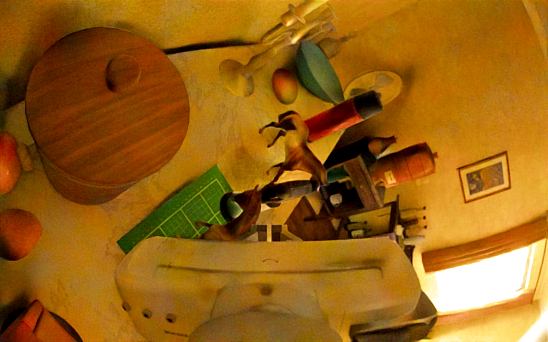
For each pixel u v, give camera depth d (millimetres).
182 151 410
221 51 573
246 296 111
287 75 665
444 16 1167
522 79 1034
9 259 130
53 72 127
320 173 464
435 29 1254
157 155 198
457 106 1442
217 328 76
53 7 135
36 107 115
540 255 1414
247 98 600
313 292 116
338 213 1937
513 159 1335
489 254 1688
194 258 146
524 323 1474
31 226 161
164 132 208
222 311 114
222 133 499
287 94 663
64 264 209
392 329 103
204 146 452
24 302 143
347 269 138
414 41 1380
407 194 1994
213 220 416
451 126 1537
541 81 927
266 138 611
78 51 146
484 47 1114
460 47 1221
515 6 787
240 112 563
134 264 125
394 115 1735
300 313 114
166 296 102
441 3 1125
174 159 393
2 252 121
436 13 1186
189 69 472
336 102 851
